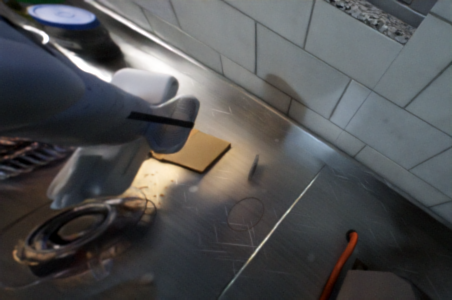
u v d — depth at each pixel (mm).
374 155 460
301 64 388
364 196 544
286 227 453
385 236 501
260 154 533
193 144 490
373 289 308
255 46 420
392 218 531
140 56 623
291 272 415
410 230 527
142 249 387
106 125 233
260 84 499
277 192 489
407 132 369
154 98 325
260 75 475
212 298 374
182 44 546
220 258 401
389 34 274
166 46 562
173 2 452
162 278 374
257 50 424
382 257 474
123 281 366
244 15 379
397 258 482
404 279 279
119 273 369
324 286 418
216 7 400
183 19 474
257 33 392
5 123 147
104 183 284
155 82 333
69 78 154
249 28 394
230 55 480
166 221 413
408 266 480
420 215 495
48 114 157
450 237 489
